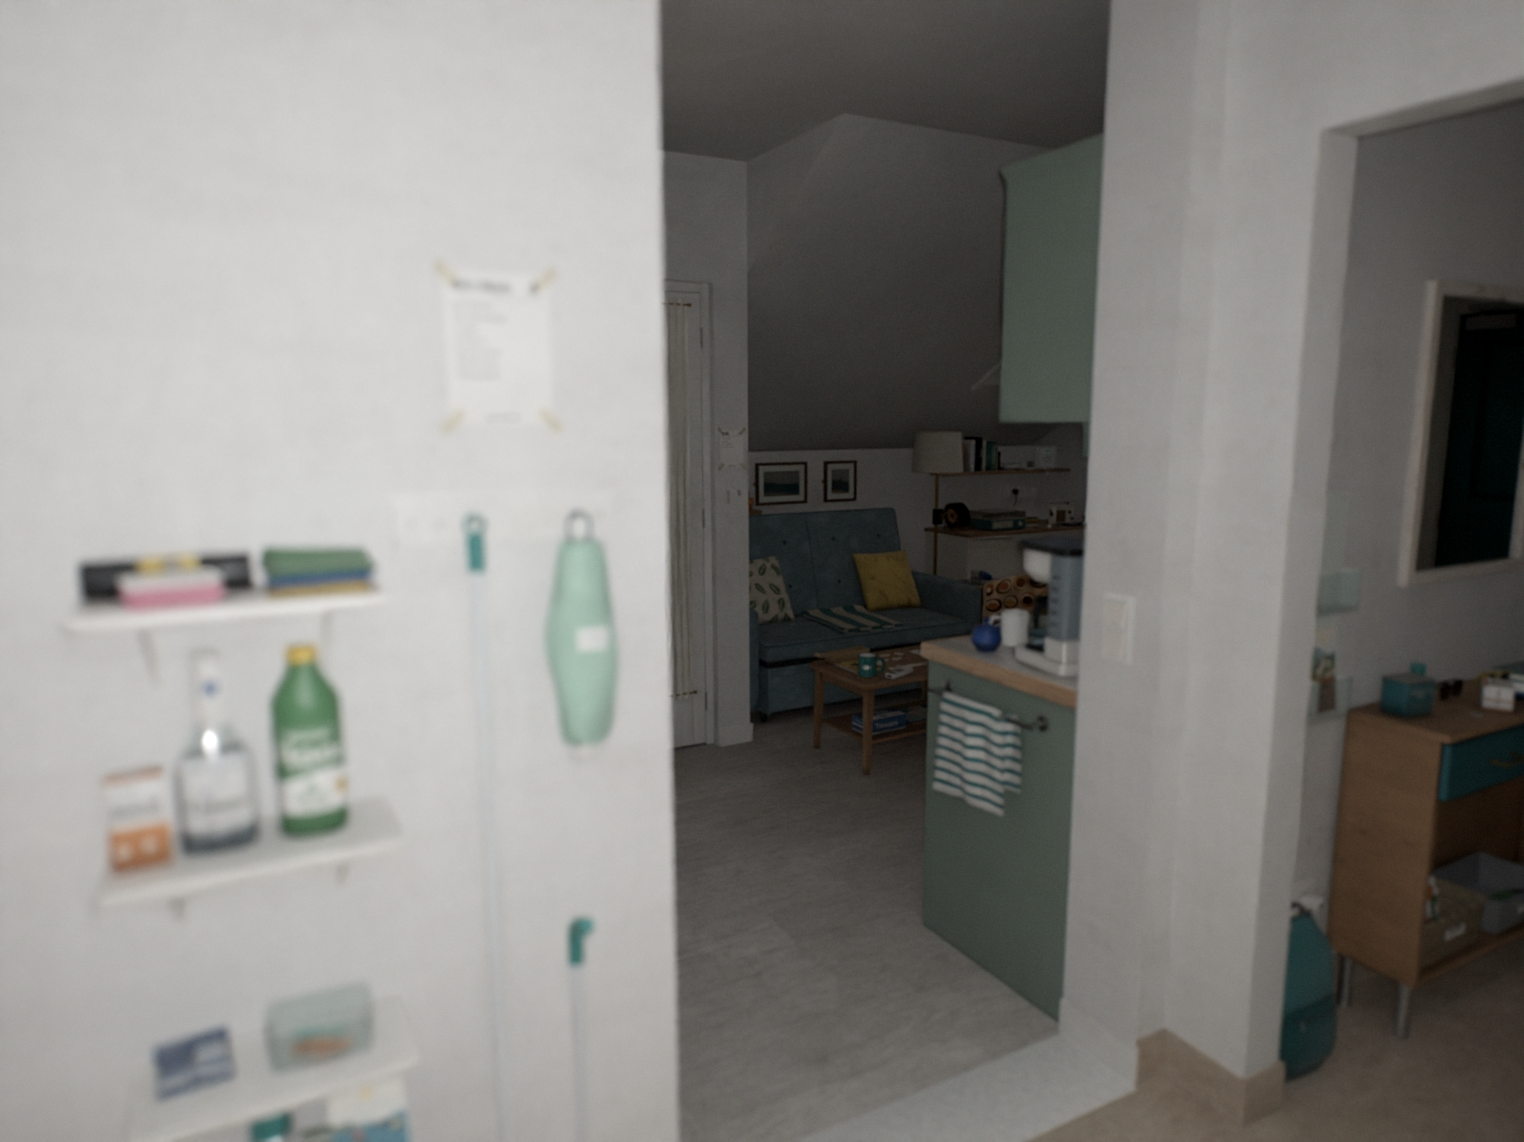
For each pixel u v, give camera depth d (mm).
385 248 1305
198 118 1187
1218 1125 2178
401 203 1307
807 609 5728
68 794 1217
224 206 1212
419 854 1436
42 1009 1234
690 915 3104
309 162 1249
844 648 5157
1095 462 2277
